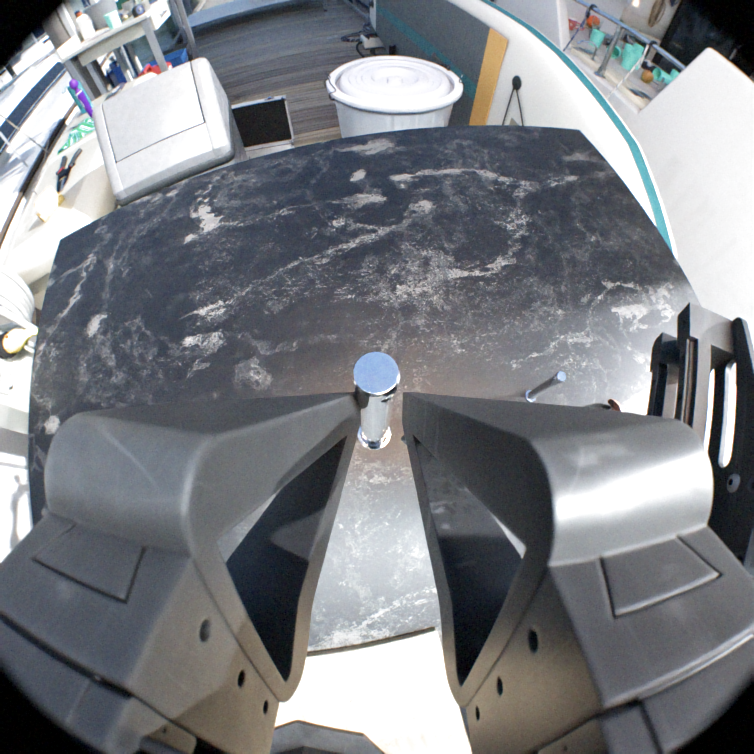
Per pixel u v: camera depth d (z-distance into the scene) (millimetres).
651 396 112
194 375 435
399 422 418
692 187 789
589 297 480
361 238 507
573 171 582
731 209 666
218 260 497
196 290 479
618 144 624
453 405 56
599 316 469
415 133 602
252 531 58
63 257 518
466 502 65
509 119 990
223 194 547
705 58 465
